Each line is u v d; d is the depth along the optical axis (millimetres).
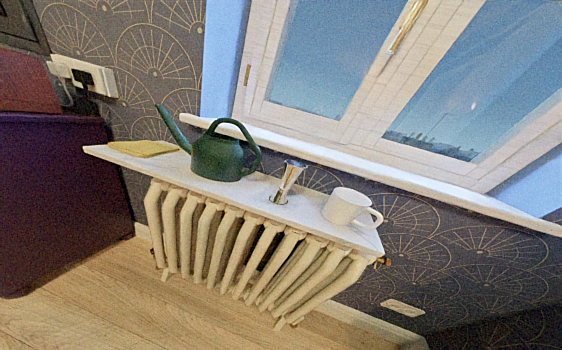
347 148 547
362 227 364
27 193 483
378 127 497
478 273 487
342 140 527
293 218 328
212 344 631
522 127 421
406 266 548
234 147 355
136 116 527
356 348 736
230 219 425
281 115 546
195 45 376
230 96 538
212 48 394
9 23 467
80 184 586
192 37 369
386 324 747
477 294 528
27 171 461
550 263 415
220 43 406
